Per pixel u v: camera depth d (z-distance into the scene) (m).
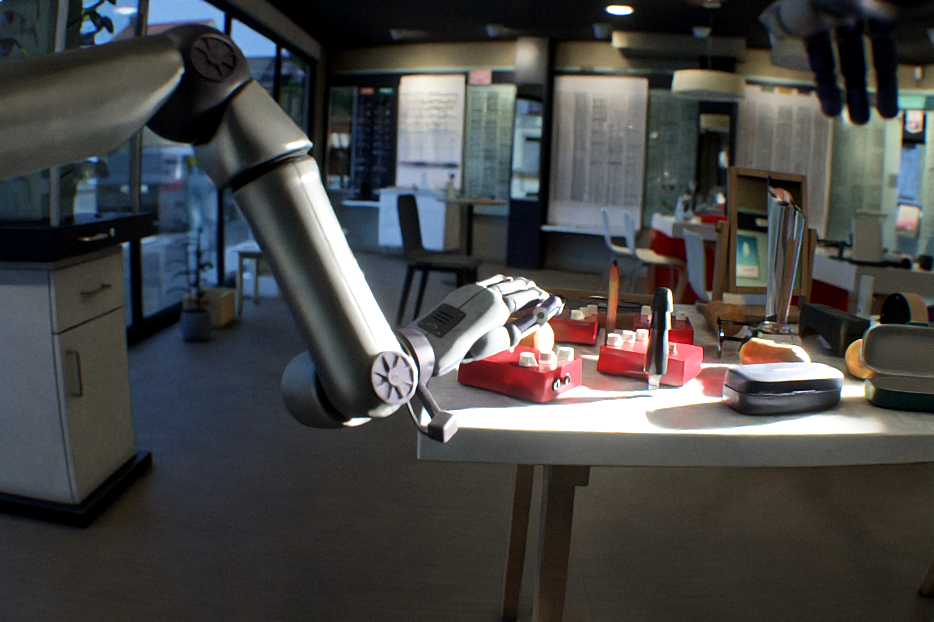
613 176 7.182
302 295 0.548
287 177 0.530
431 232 7.743
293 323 4.594
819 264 2.967
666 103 7.002
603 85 7.159
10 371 1.763
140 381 3.194
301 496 2.168
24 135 0.394
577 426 0.733
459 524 2.050
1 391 1.776
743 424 0.748
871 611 1.538
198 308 4.100
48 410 1.783
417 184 8.141
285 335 4.259
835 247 3.476
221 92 0.494
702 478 2.412
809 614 1.556
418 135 8.031
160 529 1.870
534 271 7.561
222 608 1.537
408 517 2.078
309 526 1.981
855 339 1.054
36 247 1.614
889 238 6.285
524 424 0.734
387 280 6.523
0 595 1.420
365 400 0.563
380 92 8.103
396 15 6.389
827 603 1.597
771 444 0.720
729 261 1.335
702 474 2.447
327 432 2.729
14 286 1.713
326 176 8.502
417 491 2.259
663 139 7.084
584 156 7.374
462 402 0.796
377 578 1.735
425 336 0.700
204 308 4.099
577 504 2.205
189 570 1.682
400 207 4.386
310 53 7.498
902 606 1.541
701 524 2.067
